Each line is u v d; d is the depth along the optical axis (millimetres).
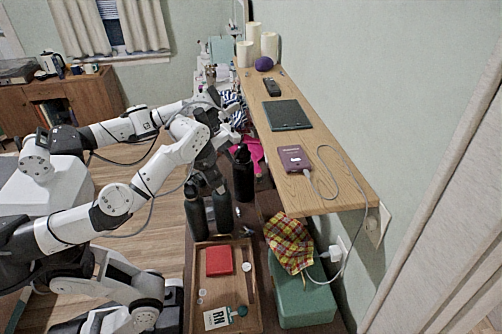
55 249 649
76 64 3111
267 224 1014
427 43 431
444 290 434
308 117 903
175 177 2712
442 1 394
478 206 359
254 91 1072
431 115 442
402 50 489
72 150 921
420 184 485
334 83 774
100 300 1780
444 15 394
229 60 2879
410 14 459
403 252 511
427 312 479
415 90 470
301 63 1023
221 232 1093
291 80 1148
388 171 574
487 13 332
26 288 1561
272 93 1015
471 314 466
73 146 924
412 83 475
